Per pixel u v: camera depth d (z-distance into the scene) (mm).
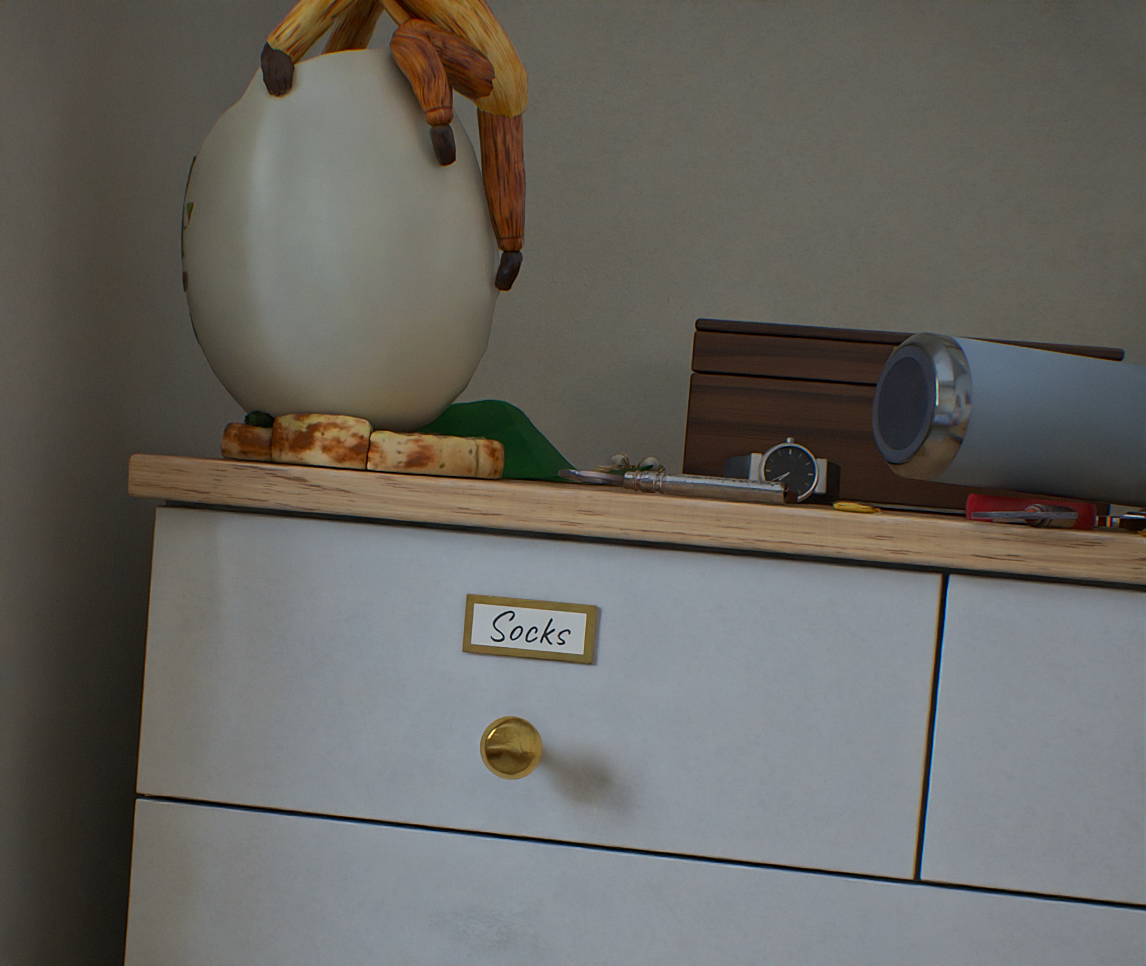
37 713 1530
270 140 1419
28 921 1547
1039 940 1356
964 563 1338
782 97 1834
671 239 1858
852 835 1374
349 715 1430
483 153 1467
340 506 1409
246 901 1451
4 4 1381
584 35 1862
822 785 1375
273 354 1444
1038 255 1803
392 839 1430
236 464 1422
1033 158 1799
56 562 1536
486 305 1477
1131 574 1319
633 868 1401
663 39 1850
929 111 1812
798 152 1834
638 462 1874
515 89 1456
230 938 1454
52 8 1446
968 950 1364
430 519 1399
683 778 1392
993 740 1354
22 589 1488
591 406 1879
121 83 1563
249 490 1420
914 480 1577
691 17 1845
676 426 1867
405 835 1428
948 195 1813
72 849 1609
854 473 1584
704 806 1390
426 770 1423
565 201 1873
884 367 1430
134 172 1600
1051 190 1798
